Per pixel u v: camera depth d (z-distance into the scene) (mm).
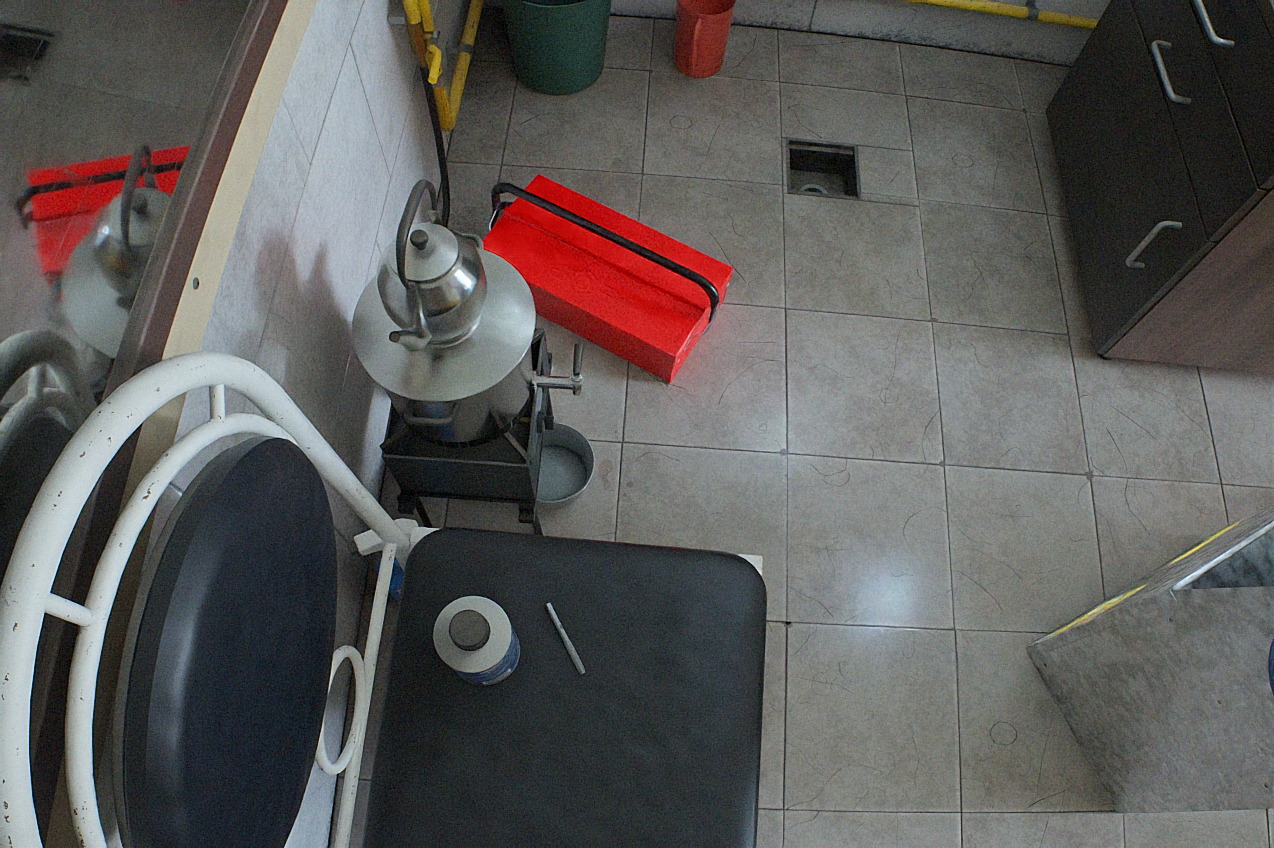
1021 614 1446
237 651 511
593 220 1587
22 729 366
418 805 841
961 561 1478
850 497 1516
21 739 365
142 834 439
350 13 1103
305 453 712
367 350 1008
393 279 902
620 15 1955
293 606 615
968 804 1322
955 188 1792
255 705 548
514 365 1011
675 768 866
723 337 1626
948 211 1767
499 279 1048
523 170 1759
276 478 569
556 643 910
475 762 860
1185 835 1306
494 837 832
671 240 1579
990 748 1357
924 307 1672
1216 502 1540
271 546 561
